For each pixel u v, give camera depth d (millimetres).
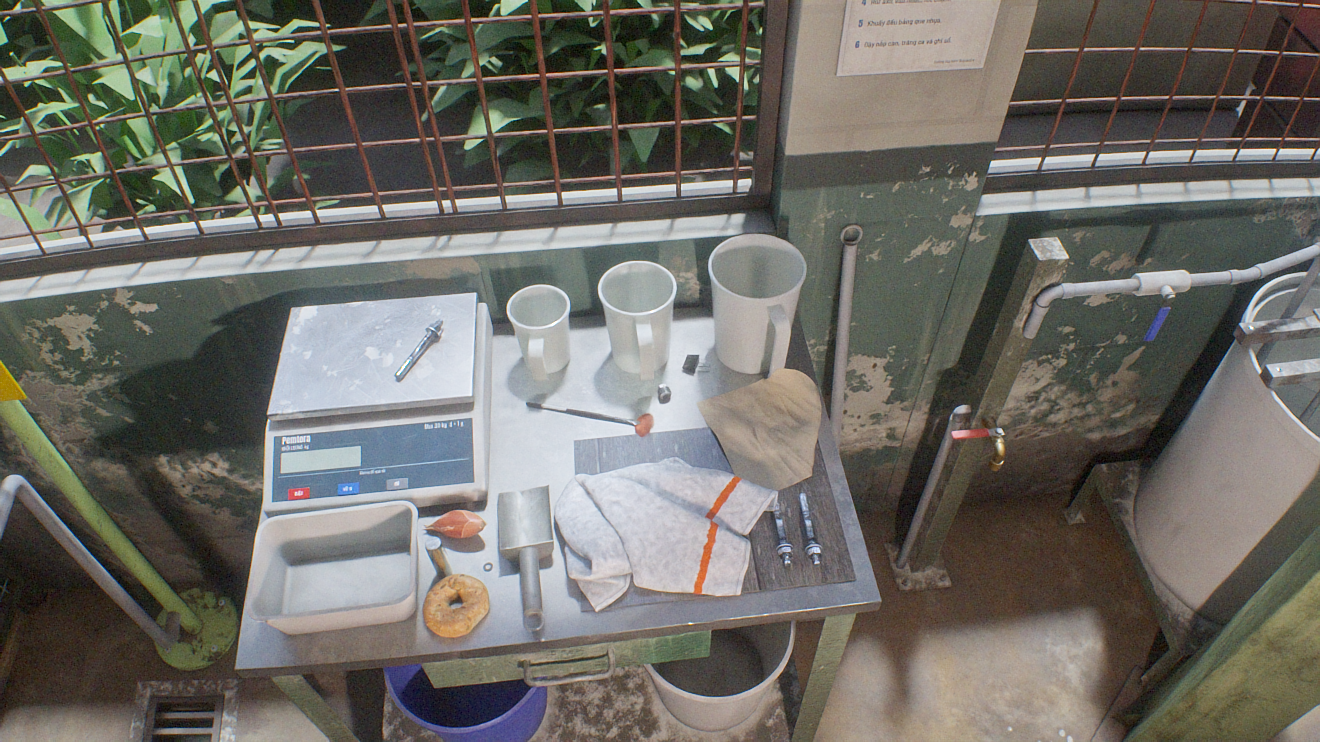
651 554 1241
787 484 1355
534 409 1452
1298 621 1303
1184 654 1824
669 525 1267
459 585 1218
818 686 1512
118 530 1729
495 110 2475
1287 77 2953
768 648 1776
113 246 1441
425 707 1692
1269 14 3249
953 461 1834
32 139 2395
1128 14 3212
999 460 1666
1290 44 2905
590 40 2584
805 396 1438
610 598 1221
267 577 1191
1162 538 1896
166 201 2600
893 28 1257
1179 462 1831
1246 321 1613
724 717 1648
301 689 1270
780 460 1383
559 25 2871
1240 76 3475
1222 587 1783
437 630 1184
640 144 2475
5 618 1908
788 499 1339
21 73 2283
